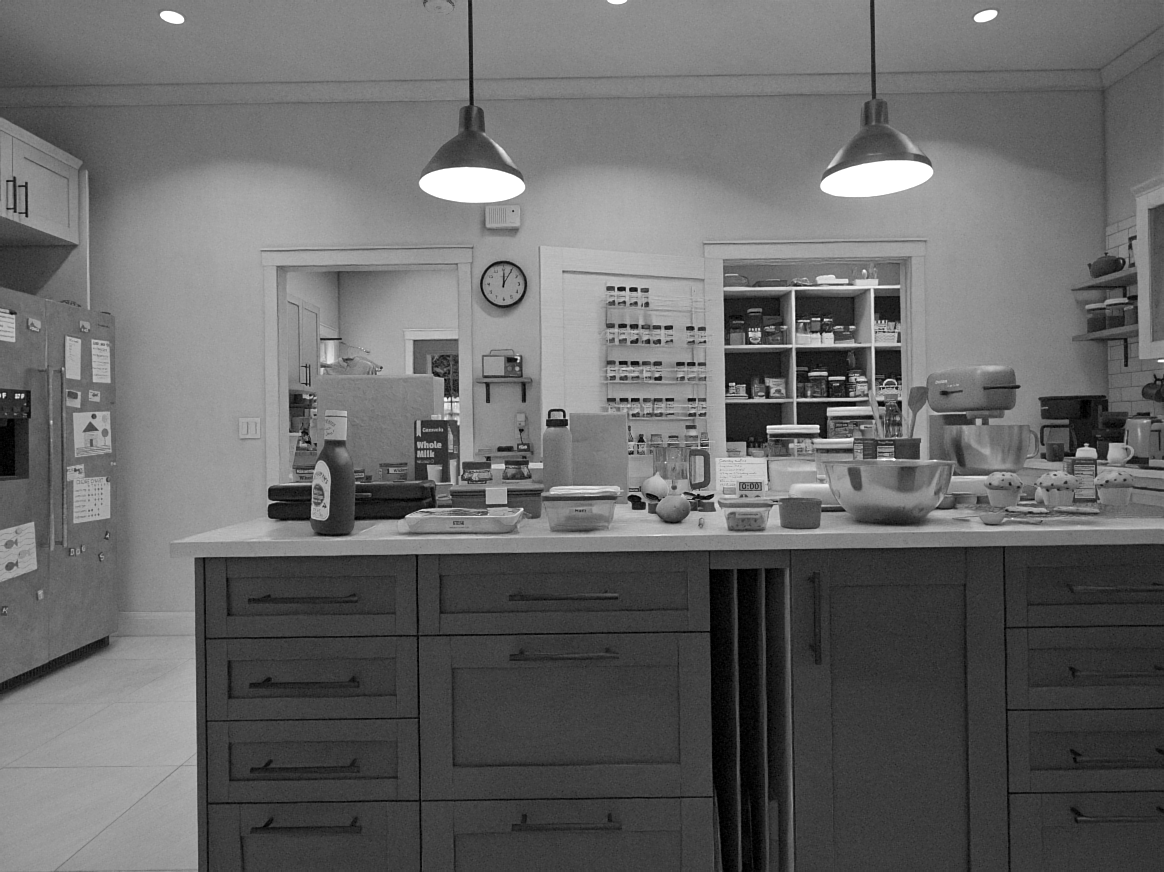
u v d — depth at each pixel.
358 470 1.904
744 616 1.559
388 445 2.102
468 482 1.849
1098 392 4.138
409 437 2.104
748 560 1.396
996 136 4.148
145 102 4.154
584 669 1.402
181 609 4.148
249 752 1.403
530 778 1.393
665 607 1.402
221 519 4.150
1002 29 3.656
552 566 1.395
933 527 1.411
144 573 4.150
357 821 1.387
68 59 3.815
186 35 3.603
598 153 4.154
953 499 1.706
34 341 3.361
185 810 2.206
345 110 4.160
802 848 1.391
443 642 1.395
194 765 2.509
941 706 1.399
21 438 3.319
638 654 1.394
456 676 1.403
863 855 1.398
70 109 4.165
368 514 1.667
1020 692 1.391
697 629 1.394
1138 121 3.897
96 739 2.734
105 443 3.850
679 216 4.151
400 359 7.476
